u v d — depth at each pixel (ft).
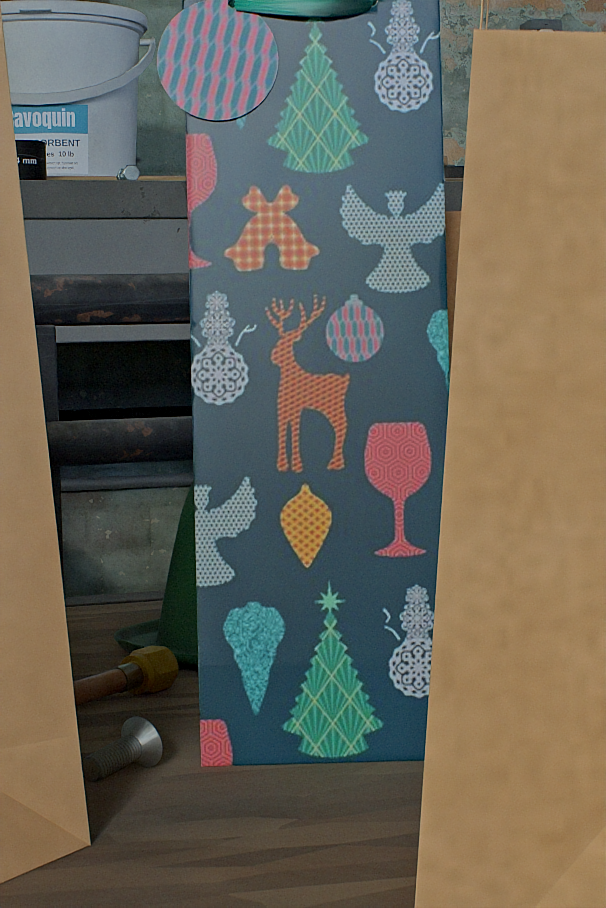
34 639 2.265
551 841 1.634
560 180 1.596
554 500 1.618
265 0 2.733
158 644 3.836
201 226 2.749
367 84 2.748
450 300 3.105
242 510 2.755
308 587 2.758
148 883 2.165
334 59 2.747
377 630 2.761
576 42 1.591
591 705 1.639
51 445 4.931
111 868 2.232
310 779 2.670
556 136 1.591
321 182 2.748
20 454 2.235
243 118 2.747
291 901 2.080
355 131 2.748
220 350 2.751
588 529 1.629
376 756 2.769
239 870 2.210
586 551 1.630
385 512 2.757
